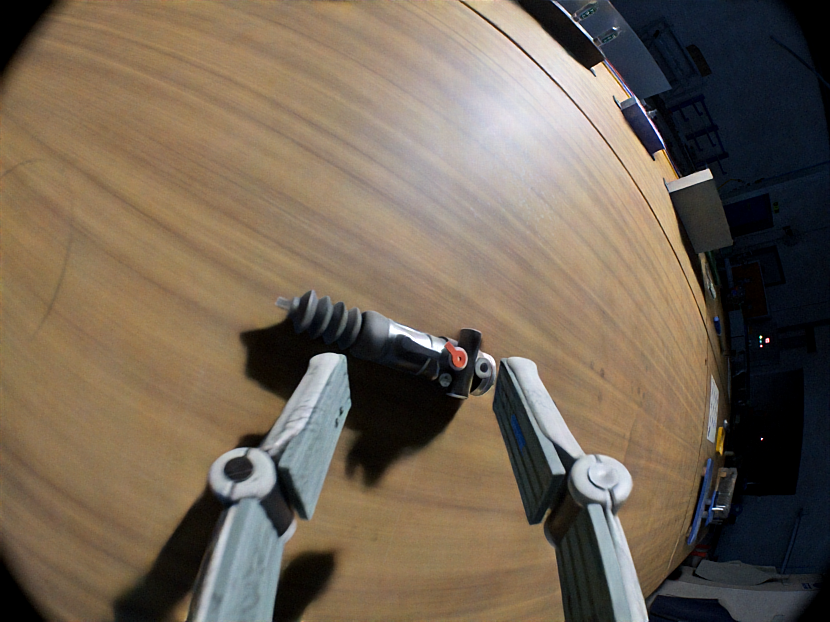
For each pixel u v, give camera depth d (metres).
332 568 0.123
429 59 0.210
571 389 0.237
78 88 0.067
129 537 0.074
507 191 0.227
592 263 0.283
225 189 0.123
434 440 0.165
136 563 0.071
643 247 0.393
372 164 0.167
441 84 0.210
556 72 0.358
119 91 0.086
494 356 0.195
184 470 0.099
